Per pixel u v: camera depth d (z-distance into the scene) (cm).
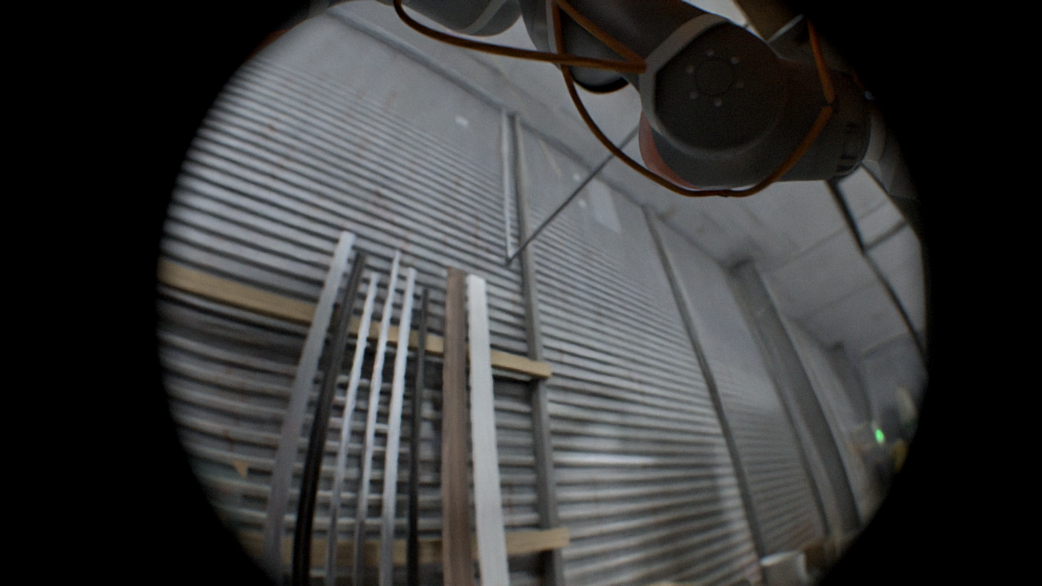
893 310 801.2
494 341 177.6
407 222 183.6
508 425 157.9
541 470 151.5
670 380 272.2
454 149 246.5
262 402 103.6
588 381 209.7
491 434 129.2
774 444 344.9
